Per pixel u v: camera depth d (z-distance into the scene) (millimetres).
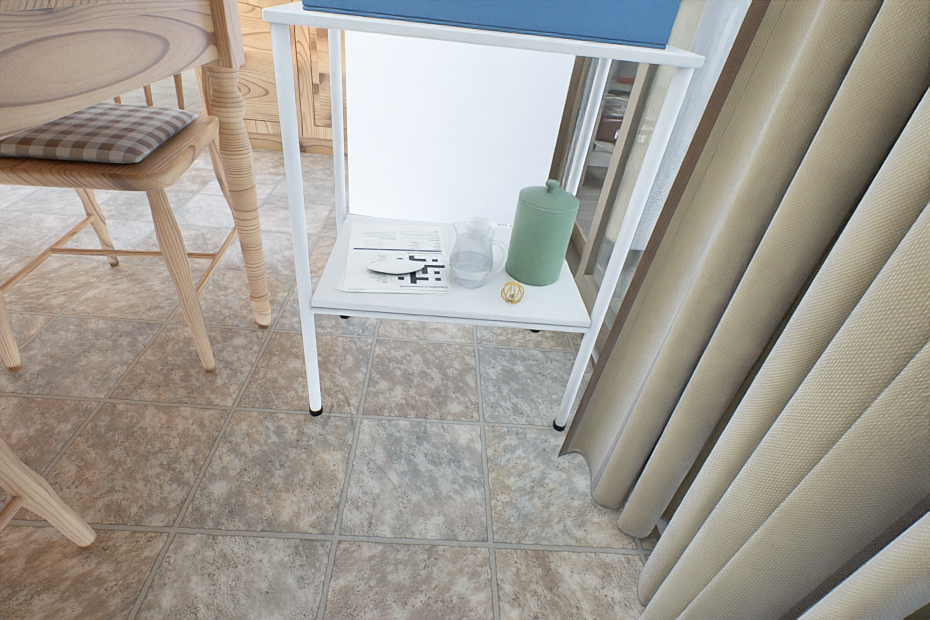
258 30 1922
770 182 463
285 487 826
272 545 743
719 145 547
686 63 583
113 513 760
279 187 1884
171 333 1122
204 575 698
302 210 707
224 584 691
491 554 764
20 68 425
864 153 401
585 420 835
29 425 879
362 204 1495
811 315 399
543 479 889
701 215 593
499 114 1278
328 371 1068
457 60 1220
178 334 1122
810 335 401
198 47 733
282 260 1437
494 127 1300
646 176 672
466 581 726
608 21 583
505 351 1185
